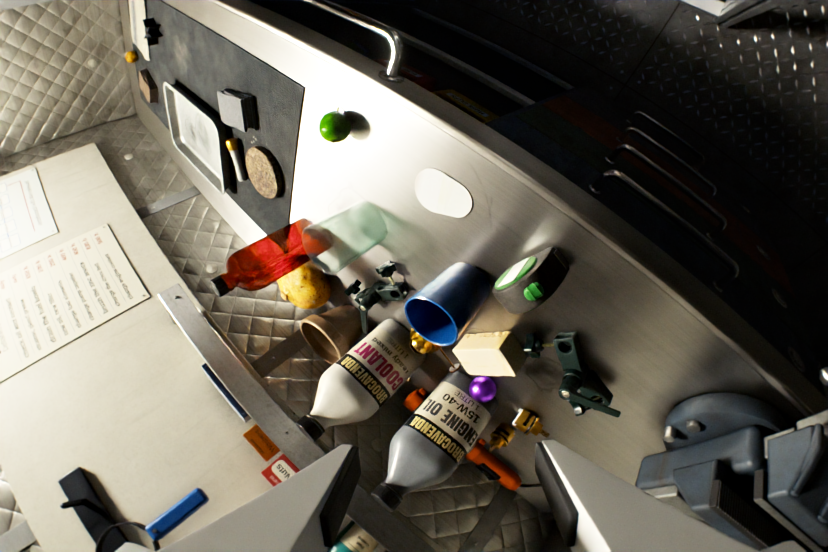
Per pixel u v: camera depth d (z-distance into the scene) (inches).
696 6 22.31
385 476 24.07
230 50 21.30
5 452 15.55
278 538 2.02
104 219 31.82
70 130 38.91
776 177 26.80
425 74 30.02
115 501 16.76
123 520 16.13
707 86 28.24
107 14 33.14
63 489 15.59
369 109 16.22
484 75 26.20
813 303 27.53
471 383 19.54
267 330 30.18
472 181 14.47
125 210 33.45
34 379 19.76
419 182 16.28
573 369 14.06
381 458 25.03
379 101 15.60
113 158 38.79
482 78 25.99
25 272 24.84
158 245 31.99
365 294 21.34
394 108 15.25
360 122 17.01
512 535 22.36
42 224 28.66
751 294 13.52
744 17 17.03
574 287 13.48
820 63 19.59
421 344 19.90
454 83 29.06
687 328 10.77
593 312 13.36
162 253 31.49
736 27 23.66
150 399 22.43
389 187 17.88
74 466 17.16
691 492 8.39
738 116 27.32
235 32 20.19
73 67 34.08
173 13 24.44
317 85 17.70
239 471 21.07
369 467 24.30
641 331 12.17
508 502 24.29
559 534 21.71
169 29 26.16
